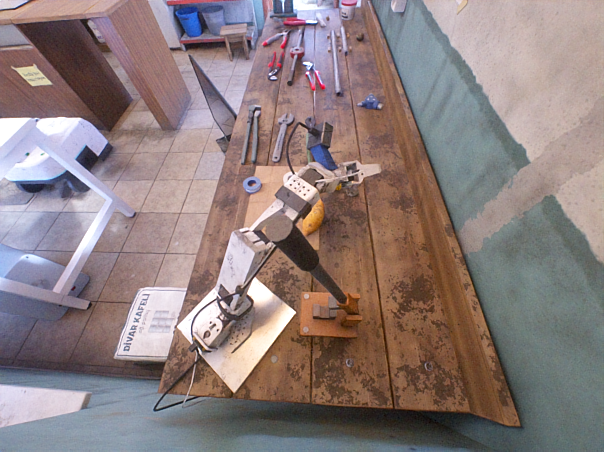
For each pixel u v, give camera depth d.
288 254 0.191
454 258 0.457
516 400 0.343
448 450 0.372
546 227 0.303
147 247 1.580
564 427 0.275
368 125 0.821
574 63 0.270
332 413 0.598
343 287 0.528
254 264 0.337
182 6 3.021
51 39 1.755
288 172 0.696
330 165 0.411
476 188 0.436
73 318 1.355
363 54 1.098
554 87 0.293
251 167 0.743
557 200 0.289
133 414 0.485
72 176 1.744
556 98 0.291
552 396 0.291
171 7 2.891
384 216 0.620
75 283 1.389
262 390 0.435
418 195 0.614
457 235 0.492
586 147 0.258
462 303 0.428
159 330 1.063
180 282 1.437
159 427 0.414
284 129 0.818
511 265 0.356
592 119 0.252
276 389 0.434
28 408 0.503
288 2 1.354
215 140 2.133
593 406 0.247
